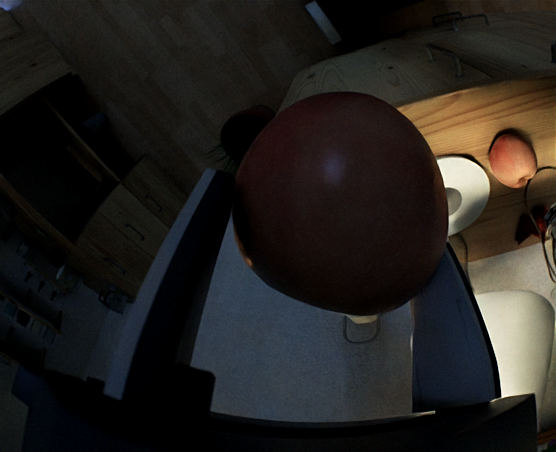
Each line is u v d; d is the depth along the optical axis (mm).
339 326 573
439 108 241
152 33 832
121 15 729
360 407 407
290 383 533
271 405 513
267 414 499
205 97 1120
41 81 728
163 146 1419
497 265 407
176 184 1660
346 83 457
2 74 494
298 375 538
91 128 1145
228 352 701
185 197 1634
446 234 53
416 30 566
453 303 60
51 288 1107
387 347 468
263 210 56
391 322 502
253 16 761
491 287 391
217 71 997
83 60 919
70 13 645
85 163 1152
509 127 214
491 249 408
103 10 684
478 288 413
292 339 620
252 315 754
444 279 67
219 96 1108
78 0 592
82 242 949
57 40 768
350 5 535
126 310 1285
